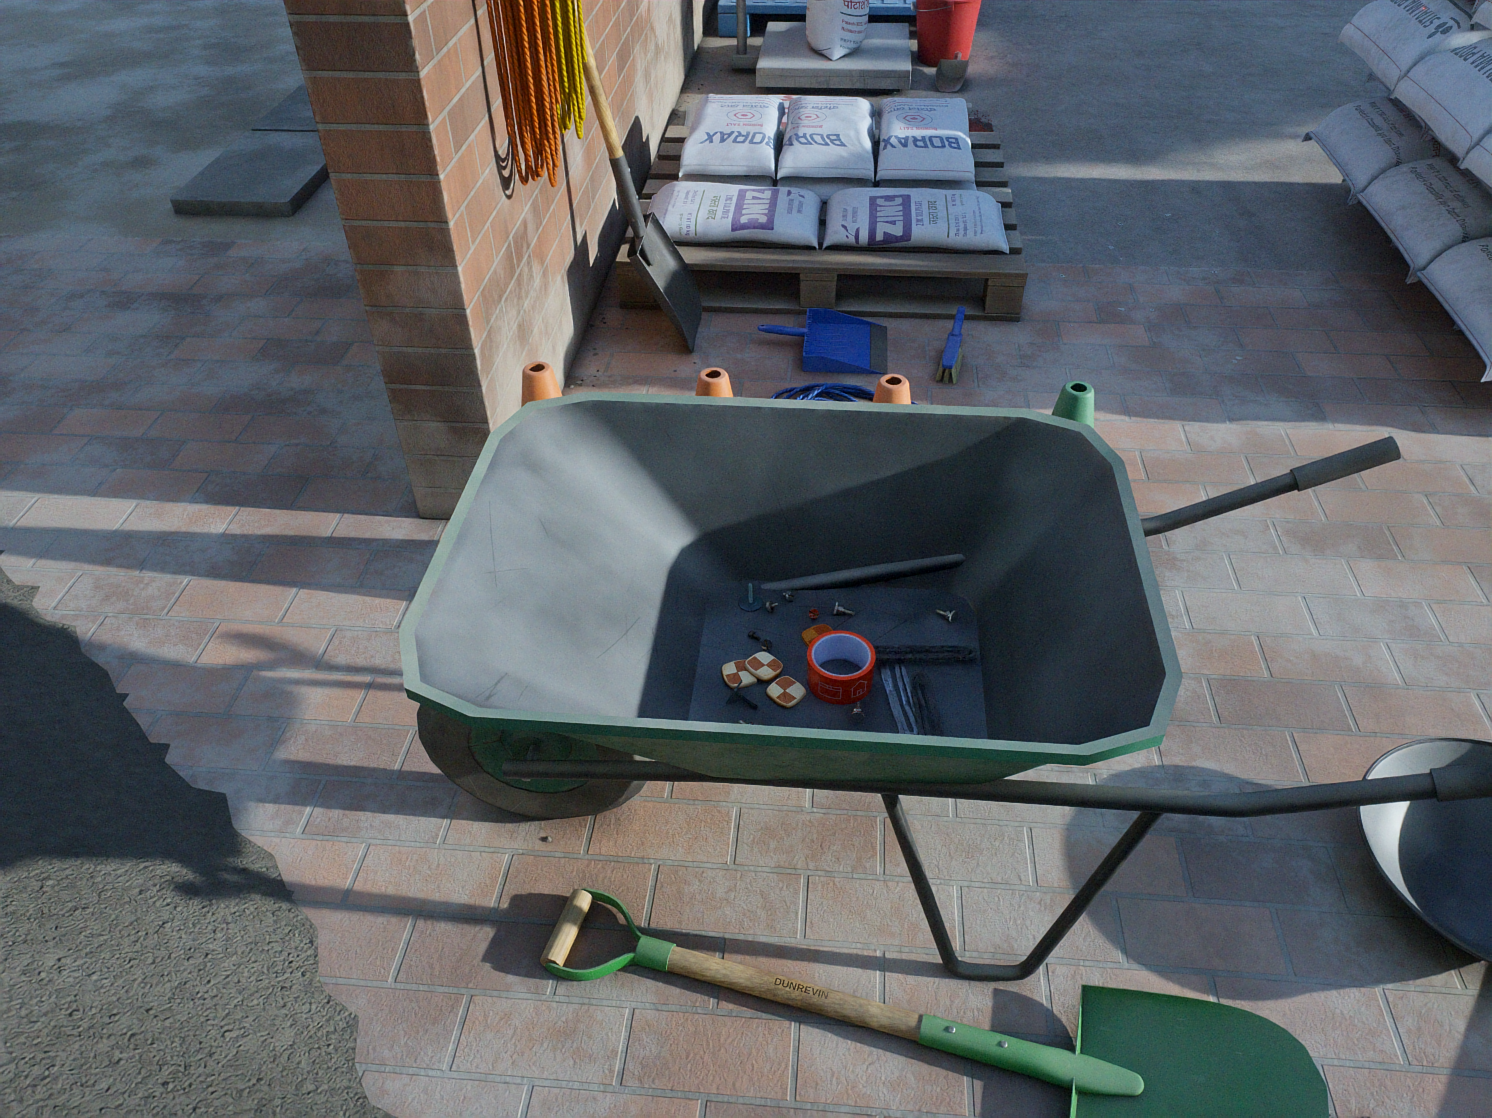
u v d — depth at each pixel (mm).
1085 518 1538
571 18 2270
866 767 1333
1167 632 1293
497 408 2289
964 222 3023
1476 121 2652
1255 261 3286
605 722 1202
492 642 1381
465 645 1352
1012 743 1175
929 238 3016
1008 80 4505
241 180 3723
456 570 1412
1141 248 3360
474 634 1371
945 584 1706
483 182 2134
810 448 1674
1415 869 1734
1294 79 4465
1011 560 1643
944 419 1646
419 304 2081
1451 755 1777
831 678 1508
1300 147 3934
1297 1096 1402
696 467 1697
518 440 1628
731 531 1716
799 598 1700
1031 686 1460
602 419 1689
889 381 1926
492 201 2193
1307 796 1253
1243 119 4145
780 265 2996
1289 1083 1416
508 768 1662
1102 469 1555
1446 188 2944
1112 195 3651
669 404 1677
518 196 2362
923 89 4440
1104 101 4309
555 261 2684
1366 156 3252
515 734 1687
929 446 1658
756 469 1689
